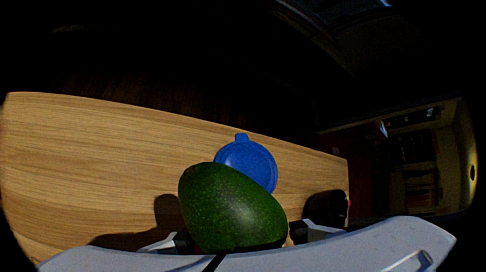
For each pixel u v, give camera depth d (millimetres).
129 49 1026
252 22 1022
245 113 1562
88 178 199
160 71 1168
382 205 3398
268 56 1473
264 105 1733
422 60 825
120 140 237
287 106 1962
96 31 820
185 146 297
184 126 302
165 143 278
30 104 137
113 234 200
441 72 648
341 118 1871
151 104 1100
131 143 246
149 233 232
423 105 1013
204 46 1338
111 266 53
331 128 1979
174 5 774
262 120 1667
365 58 1228
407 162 2872
